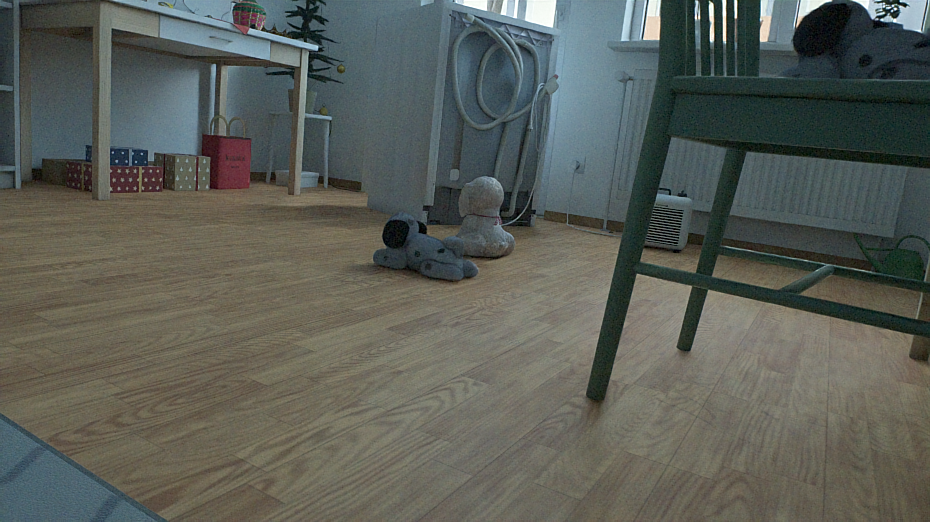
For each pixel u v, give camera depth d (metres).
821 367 1.170
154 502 0.554
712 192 2.727
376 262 1.667
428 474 0.653
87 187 2.533
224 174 3.108
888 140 0.659
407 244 1.652
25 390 0.740
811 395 1.011
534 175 2.821
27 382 0.761
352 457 0.671
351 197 3.362
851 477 0.738
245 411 0.751
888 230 2.406
